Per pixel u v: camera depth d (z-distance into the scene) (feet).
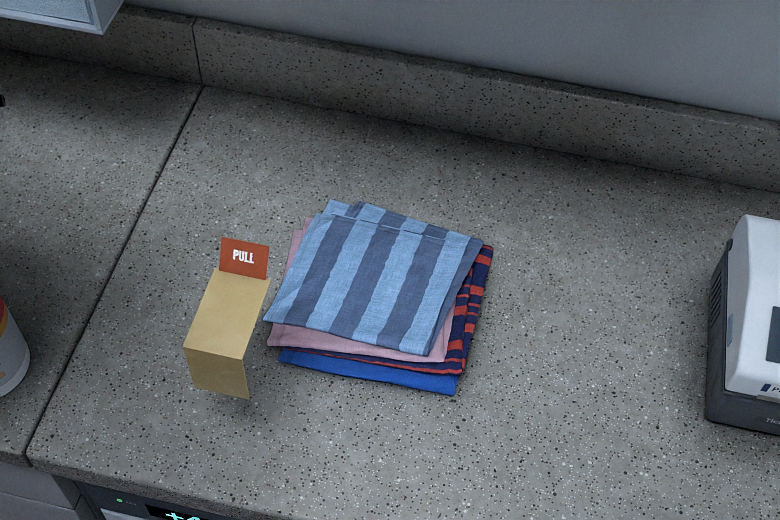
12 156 3.432
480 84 3.341
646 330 3.080
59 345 2.982
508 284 3.169
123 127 3.531
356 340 2.954
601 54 3.198
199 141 3.501
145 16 3.454
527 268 3.210
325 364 2.948
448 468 2.782
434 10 3.208
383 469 2.774
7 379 2.828
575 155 3.516
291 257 3.200
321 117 3.590
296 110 3.607
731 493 2.761
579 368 2.990
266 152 3.479
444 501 2.723
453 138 3.547
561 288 3.166
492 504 2.721
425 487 2.746
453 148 3.518
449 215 3.333
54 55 3.719
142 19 3.456
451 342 2.976
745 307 2.669
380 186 3.400
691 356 3.028
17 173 3.386
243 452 2.792
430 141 3.535
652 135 3.349
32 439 2.797
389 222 3.283
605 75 3.266
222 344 2.411
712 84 3.192
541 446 2.831
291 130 3.546
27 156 3.434
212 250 3.214
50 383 2.905
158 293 3.107
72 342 2.993
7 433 2.803
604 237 3.296
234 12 3.418
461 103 3.435
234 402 2.886
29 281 3.119
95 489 2.978
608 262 3.234
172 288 3.120
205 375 2.506
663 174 3.474
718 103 3.251
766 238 2.784
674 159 3.417
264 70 3.526
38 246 3.202
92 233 3.241
